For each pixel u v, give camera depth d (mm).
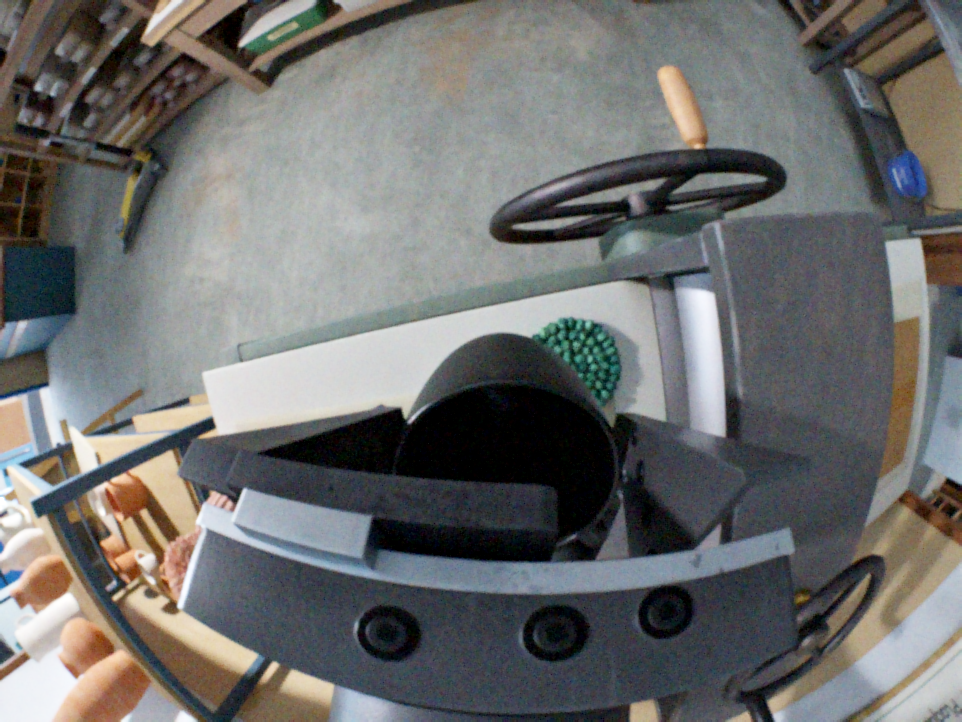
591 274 419
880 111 683
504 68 1161
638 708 330
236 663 453
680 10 1025
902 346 338
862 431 158
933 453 958
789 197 1097
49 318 1266
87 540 1746
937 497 1036
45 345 1650
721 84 1068
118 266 1450
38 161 1257
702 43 1045
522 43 1138
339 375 435
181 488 500
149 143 1344
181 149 1323
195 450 60
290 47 1027
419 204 1252
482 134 1202
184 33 597
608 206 457
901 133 704
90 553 1651
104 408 1606
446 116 1205
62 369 1703
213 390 461
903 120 659
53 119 473
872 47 559
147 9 422
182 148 1322
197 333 1409
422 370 424
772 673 188
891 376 150
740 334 163
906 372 340
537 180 1205
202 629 536
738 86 1057
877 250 143
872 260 144
